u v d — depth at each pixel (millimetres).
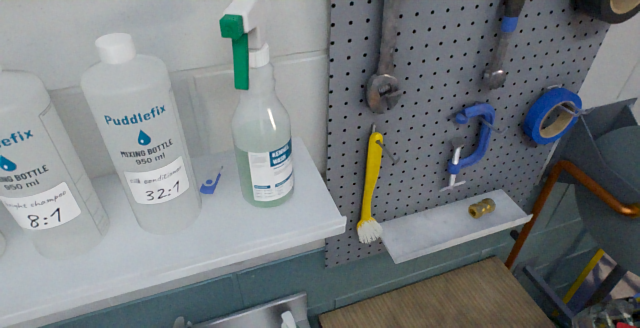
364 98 626
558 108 815
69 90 492
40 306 417
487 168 857
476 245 1109
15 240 484
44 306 420
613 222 889
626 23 766
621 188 834
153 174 430
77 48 465
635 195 809
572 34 698
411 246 796
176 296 799
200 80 541
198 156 615
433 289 1089
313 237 505
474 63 660
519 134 823
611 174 849
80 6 440
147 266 458
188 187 476
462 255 1117
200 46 513
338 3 516
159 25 481
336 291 1000
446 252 1074
